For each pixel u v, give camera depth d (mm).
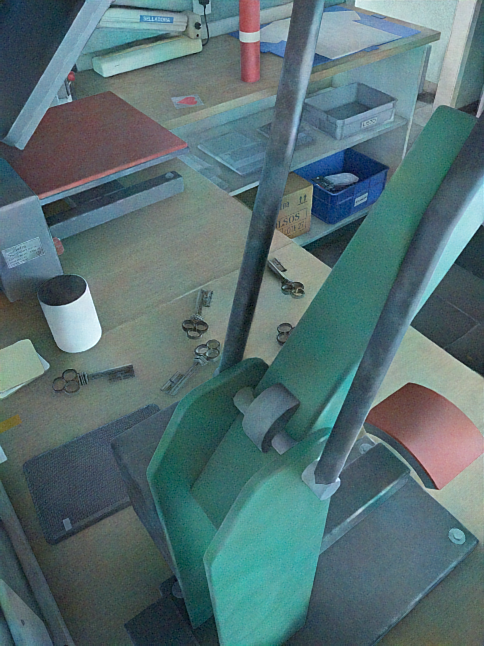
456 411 555
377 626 574
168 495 368
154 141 1152
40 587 592
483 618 603
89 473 739
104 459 754
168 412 567
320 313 316
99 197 1185
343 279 309
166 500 370
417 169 288
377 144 2521
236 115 2353
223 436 367
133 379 864
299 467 298
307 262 1065
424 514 660
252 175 2015
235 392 343
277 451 323
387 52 1926
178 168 1346
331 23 2109
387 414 561
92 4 868
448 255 291
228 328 335
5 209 791
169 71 1819
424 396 572
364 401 258
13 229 815
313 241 2462
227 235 1137
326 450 287
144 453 532
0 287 943
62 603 626
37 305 996
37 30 887
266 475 282
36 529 690
